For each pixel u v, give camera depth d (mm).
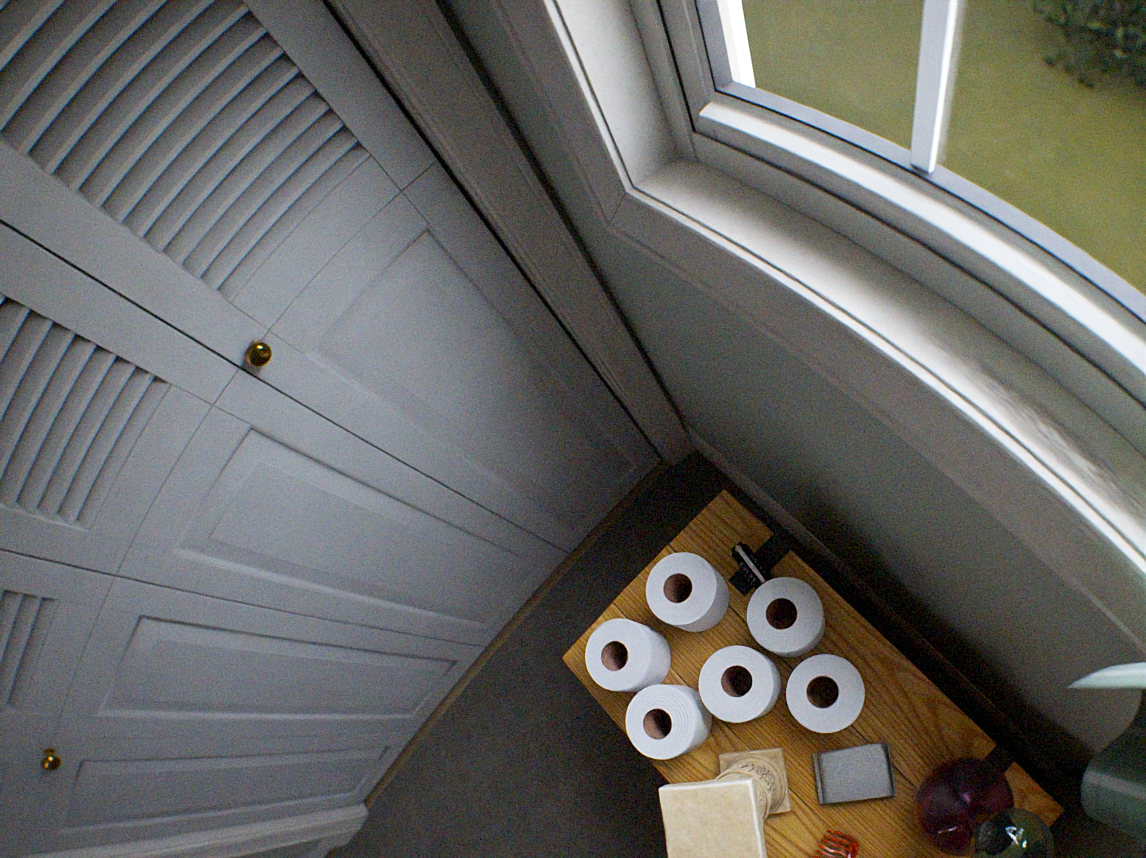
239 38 201
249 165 296
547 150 482
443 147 431
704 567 760
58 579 328
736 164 398
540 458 1029
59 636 352
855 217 361
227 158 272
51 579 319
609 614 861
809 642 726
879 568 961
